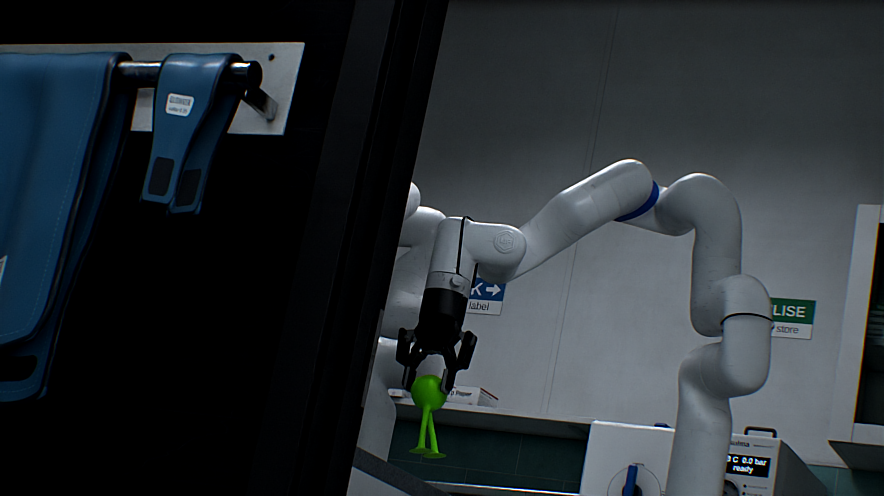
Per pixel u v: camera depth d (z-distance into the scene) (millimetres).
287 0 2273
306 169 2167
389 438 3222
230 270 2164
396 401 4687
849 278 4162
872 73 4659
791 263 4574
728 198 2836
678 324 4652
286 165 2182
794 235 4597
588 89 5016
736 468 3848
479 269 2838
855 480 4300
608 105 4970
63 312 2180
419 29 2218
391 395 4687
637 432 3972
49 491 2167
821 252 4549
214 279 2170
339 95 2168
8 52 2320
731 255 2840
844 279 4497
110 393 2178
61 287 2198
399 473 2546
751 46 4841
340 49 2209
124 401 2165
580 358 4739
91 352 2213
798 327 4504
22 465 2199
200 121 2112
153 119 2144
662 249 4746
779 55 4795
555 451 4670
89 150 2181
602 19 5077
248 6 2298
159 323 2183
